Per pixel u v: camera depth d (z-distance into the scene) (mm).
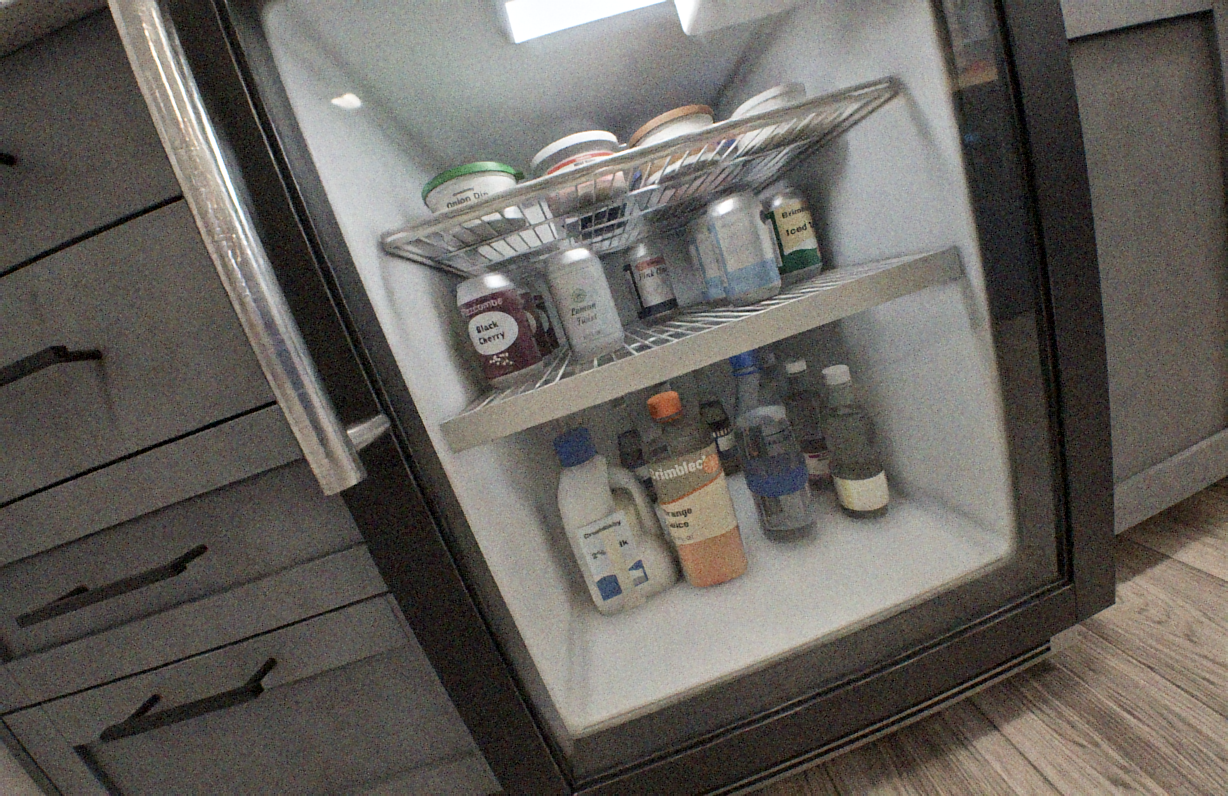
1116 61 339
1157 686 351
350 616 338
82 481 295
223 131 210
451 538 268
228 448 304
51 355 243
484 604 279
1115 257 372
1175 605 409
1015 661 385
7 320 270
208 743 352
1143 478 412
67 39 245
